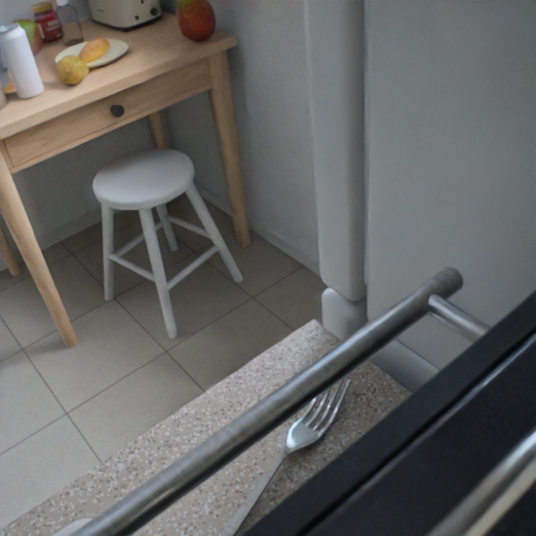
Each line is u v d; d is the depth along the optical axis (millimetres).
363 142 446
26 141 1476
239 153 1922
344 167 461
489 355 215
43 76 1593
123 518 196
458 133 357
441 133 368
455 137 361
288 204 1952
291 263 2059
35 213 2190
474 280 407
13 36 1386
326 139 461
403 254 454
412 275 458
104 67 1591
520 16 290
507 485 123
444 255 419
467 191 374
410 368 522
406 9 343
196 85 1713
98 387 1731
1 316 2007
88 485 470
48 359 1835
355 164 456
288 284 1980
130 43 1713
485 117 336
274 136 1825
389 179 426
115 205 1643
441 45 336
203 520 439
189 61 1618
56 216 2251
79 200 2282
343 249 515
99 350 1843
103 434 1606
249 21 1645
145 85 1611
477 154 354
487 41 312
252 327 1850
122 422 1630
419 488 176
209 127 2120
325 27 402
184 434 498
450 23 324
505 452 181
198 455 211
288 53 1581
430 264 435
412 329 492
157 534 434
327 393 502
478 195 368
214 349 1798
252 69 1745
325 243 533
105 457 1550
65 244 2280
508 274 380
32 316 1991
